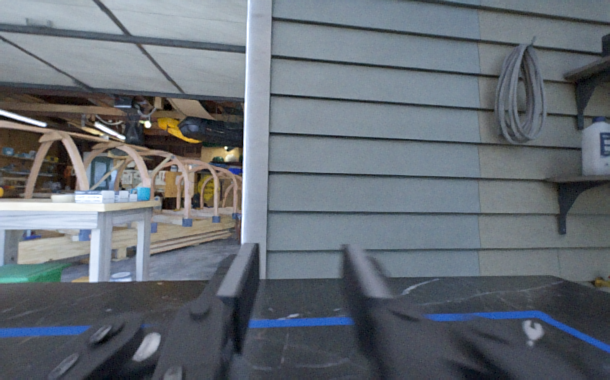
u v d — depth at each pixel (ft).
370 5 3.078
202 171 22.674
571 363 0.906
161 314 1.210
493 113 3.275
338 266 2.935
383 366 0.196
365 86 3.027
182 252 11.275
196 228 13.359
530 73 3.060
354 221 2.984
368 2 3.080
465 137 3.167
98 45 7.097
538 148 3.351
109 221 3.933
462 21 3.227
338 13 3.002
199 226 13.556
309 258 2.905
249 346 0.970
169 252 11.229
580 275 3.337
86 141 22.469
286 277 2.841
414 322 0.185
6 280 3.909
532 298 1.491
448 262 3.120
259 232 2.754
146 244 5.080
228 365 0.205
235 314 0.221
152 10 5.675
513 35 3.303
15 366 0.836
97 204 3.667
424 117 3.132
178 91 10.317
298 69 2.943
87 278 4.698
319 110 2.960
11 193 16.655
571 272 3.326
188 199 11.710
